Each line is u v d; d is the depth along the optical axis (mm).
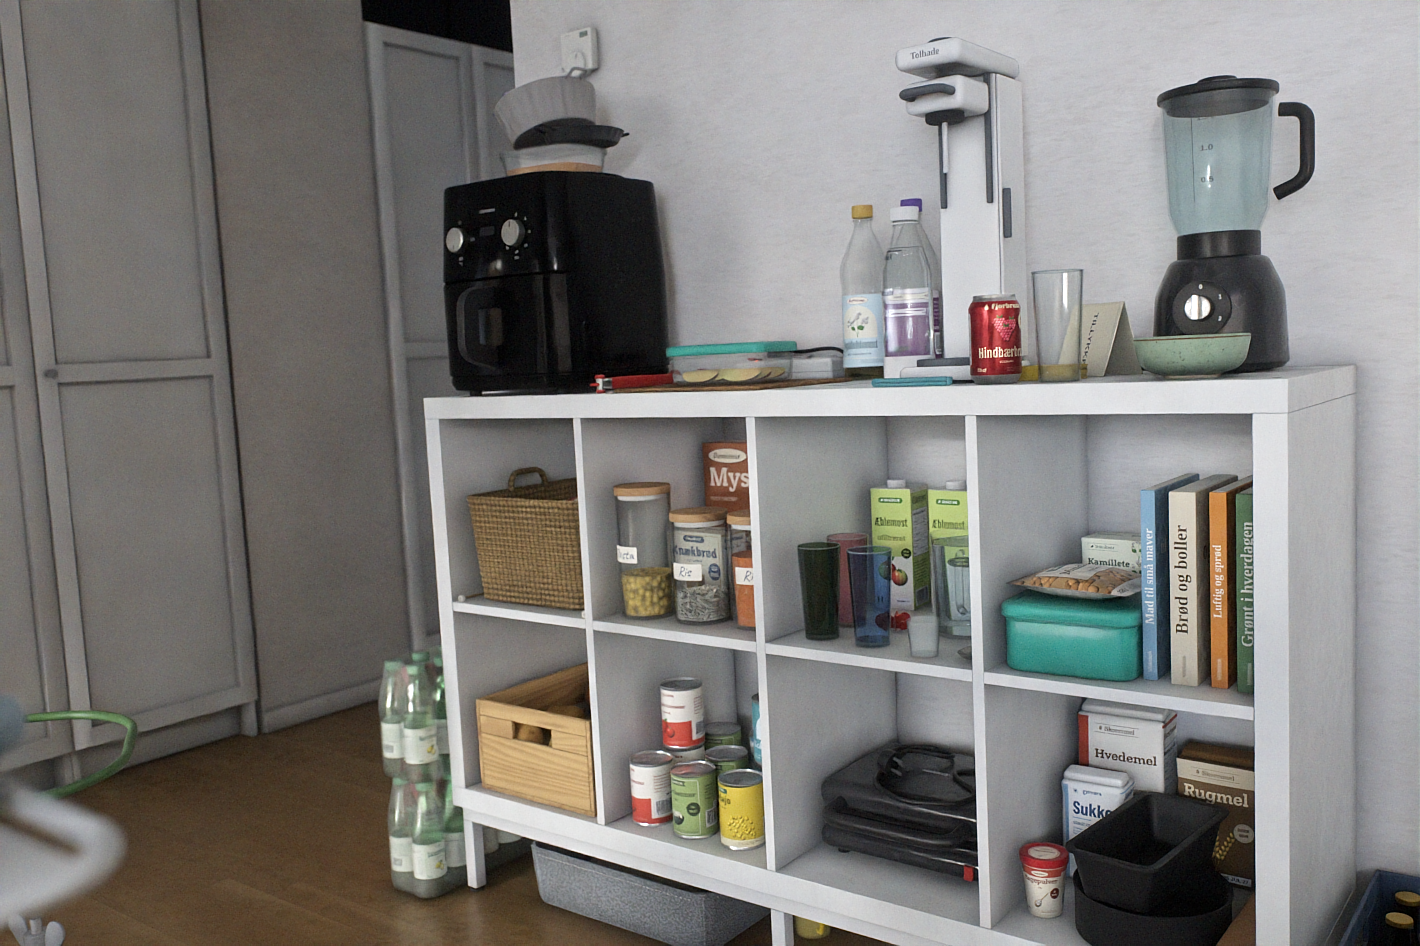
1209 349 1418
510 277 2067
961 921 1677
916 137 2018
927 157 2010
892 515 2000
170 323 3171
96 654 3037
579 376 2053
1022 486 1704
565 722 2137
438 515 2255
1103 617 1530
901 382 1670
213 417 3274
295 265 3467
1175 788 1819
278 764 3139
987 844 1640
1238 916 1559
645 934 2112
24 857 366
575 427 2021
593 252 2069
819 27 2106
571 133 2138
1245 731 1799
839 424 1985
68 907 2350
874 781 1877
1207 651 1530
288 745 3293
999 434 1641
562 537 2108
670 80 2313
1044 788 1787
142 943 2185
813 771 1944
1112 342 1664
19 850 372
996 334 1568
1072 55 1847
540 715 2174
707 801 2004
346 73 3588
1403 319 1619
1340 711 1617
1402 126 1596
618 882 2130
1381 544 1664
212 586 3278
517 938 2134
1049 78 1872
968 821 1759
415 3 3824
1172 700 1467
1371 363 1647
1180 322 1575
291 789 2947
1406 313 1616
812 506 1927
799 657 1795
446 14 3948
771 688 1847
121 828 2748
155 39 3124
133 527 3105
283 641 3460
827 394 1714
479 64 3963
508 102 2188
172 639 3192
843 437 1996
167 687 3184
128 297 3083
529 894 2306
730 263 2274
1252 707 1412
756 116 2204
